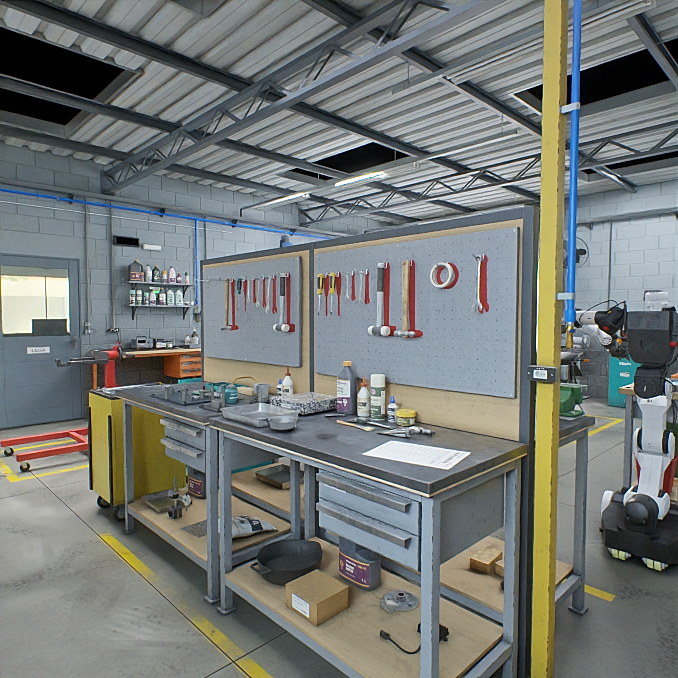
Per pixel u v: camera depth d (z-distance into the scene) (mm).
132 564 2683
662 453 2934
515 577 1769
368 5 3246
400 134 5462
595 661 1933
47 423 6187
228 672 1872
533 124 5167
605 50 3730
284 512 2964
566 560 2731
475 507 1635
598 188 7773
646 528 2633
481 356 1877
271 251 2850
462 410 1969
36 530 3108
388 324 2202
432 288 2027
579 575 2244
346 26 3253
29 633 2101
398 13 2968
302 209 8946
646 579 2535
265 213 8394
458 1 3153
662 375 2698
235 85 4185
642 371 2780
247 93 4147
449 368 1981
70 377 6364
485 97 4509
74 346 6379
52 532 3079
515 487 1747
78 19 3327
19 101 4885
